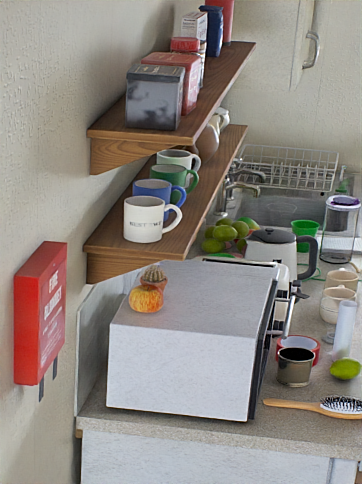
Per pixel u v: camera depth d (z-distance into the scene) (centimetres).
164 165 261.9
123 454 250.9
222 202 381.8
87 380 254.7
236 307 251.7
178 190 257.8
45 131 191.4
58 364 226.2
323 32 420.1
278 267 293.5
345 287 310.3
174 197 258.2
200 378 242.9
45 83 187.1
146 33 269.3
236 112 438.9
